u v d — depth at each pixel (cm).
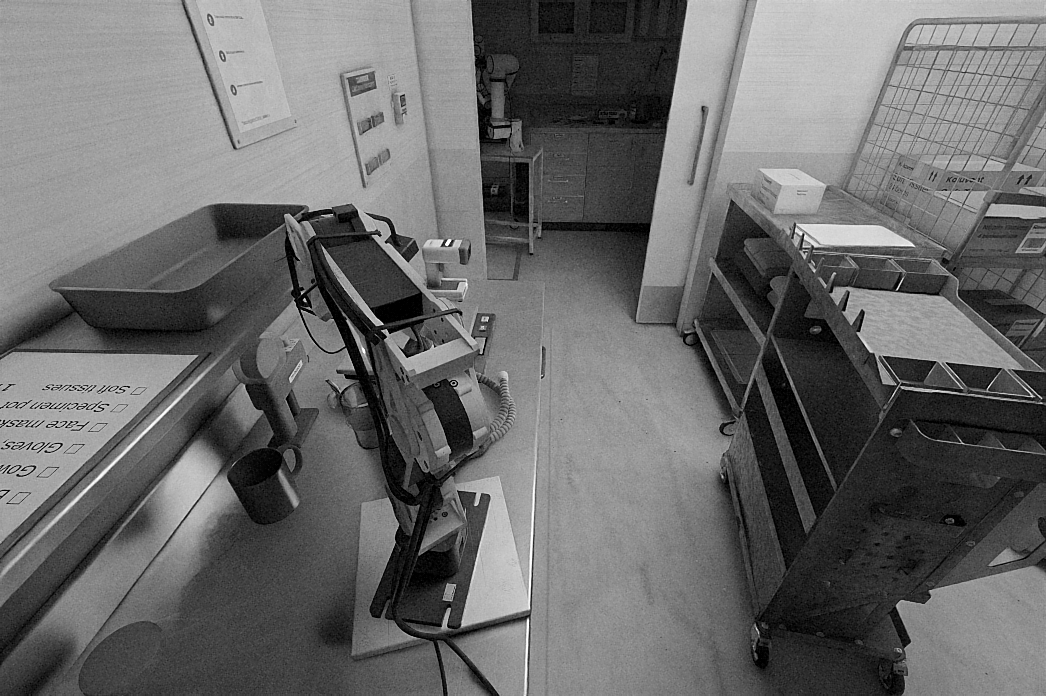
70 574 59.4
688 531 173.6
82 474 36.9
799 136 214.8
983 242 164.0
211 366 49.3
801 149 218.0
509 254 385.5
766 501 140.2
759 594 137.2
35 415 42.3
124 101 65.1
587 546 168.5
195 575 68.0
